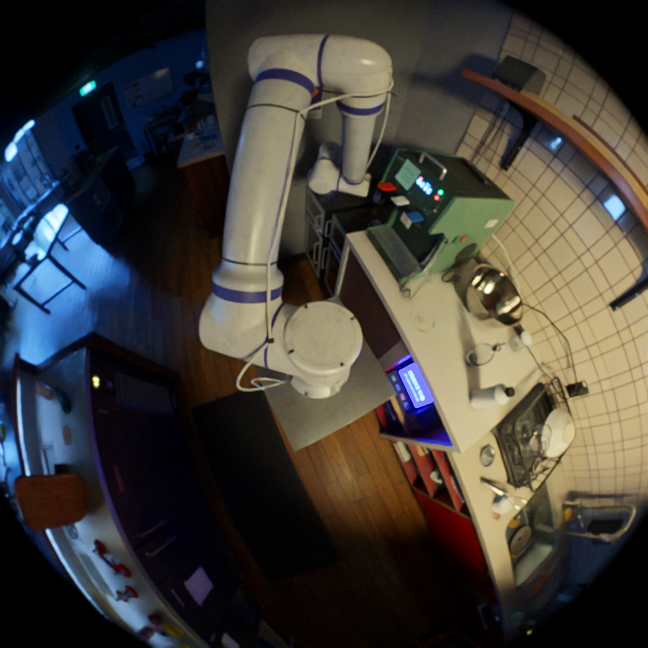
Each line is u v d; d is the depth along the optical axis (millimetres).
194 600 371
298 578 929
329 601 836
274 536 1073
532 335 791
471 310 762
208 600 435
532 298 747
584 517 369
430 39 437
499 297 820
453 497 738
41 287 1551
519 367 743
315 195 1223
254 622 532
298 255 1914
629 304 305
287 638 566
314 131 955
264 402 1470
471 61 397
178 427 1229
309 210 1411
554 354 686
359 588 908
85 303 1582
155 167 2772
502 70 265
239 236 355
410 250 863
